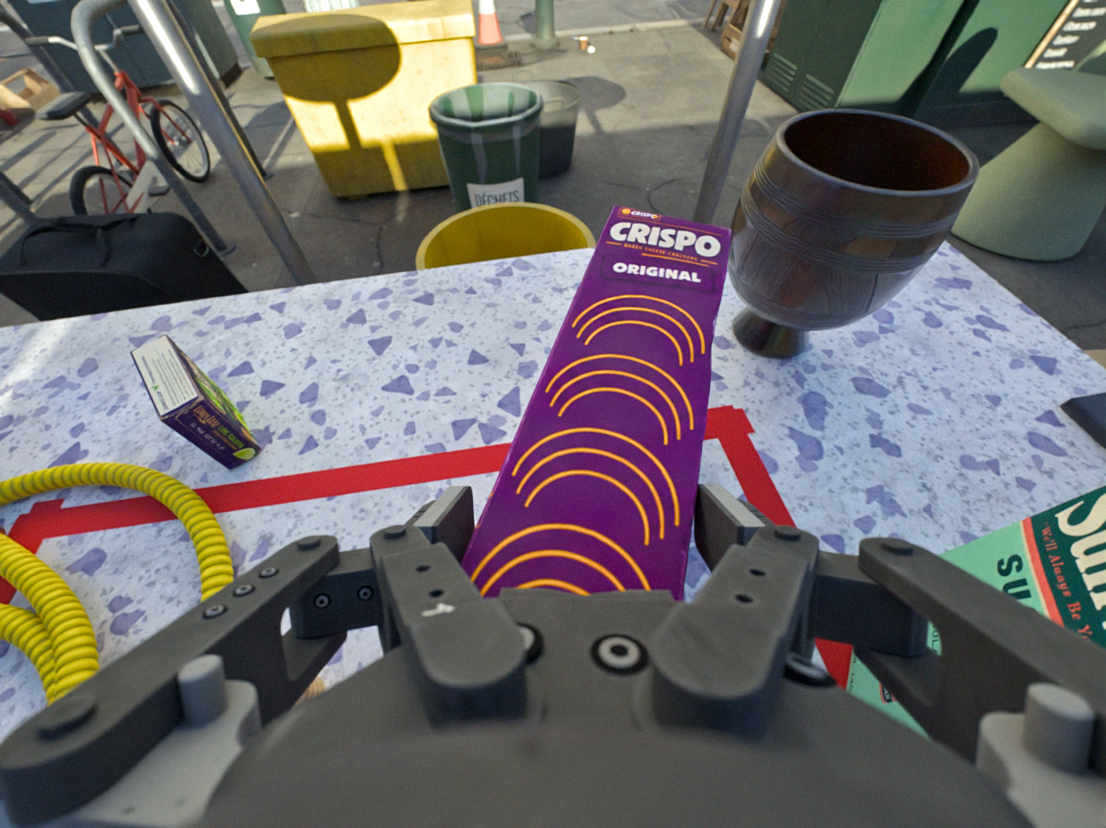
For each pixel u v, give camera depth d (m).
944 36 2.026
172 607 0.268
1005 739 0.051
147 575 0.281
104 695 0.054
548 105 2.187
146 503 0.313
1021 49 2.026
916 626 0.080
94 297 1.252
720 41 3.352
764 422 0.329
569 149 2.100
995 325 0.377
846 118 0.288
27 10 2.742
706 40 3.383
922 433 0.316
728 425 0.328
